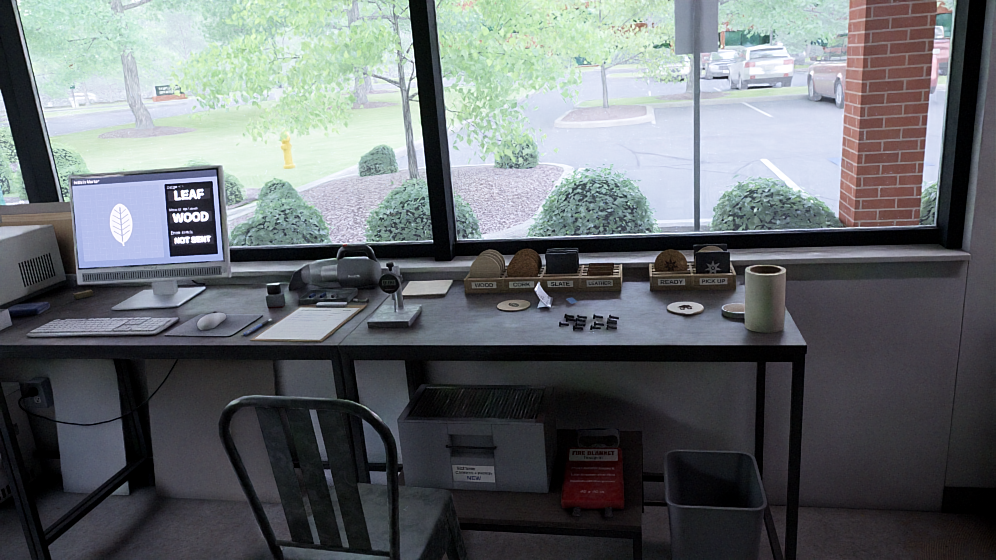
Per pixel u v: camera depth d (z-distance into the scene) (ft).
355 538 4.662
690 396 8.244
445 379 8.784
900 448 7.947
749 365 8.009
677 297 7.099
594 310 6.924
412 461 7.426
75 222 8.333
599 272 7.514
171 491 9.590
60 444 9.863
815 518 8.140
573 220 17.404
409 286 8.033
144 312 8.012
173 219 8.205
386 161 36.278
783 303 6.030
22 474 7.817
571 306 7.088
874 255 7.423
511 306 7.186
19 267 8.645
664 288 7.330
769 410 8.111
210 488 9.464
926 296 7.442
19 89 9.083
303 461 4.491
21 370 10.017
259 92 27.347
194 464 9.480
